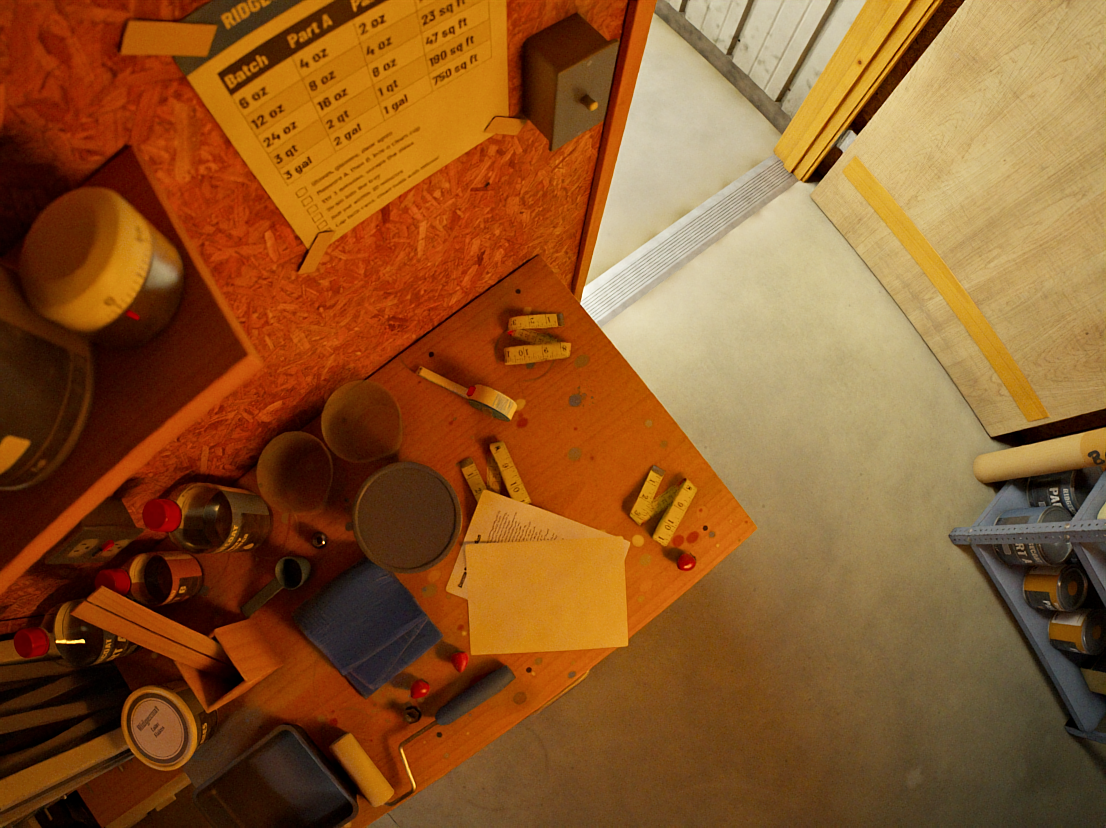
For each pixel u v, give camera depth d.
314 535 0.803
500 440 0.851
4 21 0.187
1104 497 1.152
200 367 0.270
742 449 1.665
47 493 0.257
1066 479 1.393
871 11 1.188
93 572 0.727
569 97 0.486
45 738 1.283
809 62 1.552
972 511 1.641
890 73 1.343
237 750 0.759
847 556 1.613
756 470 1.655
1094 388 1.212
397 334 0.814
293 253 0.505
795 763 1.501
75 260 0.215
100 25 0.225
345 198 0.487
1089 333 1.151
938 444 1.679
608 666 1.551
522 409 0.860
